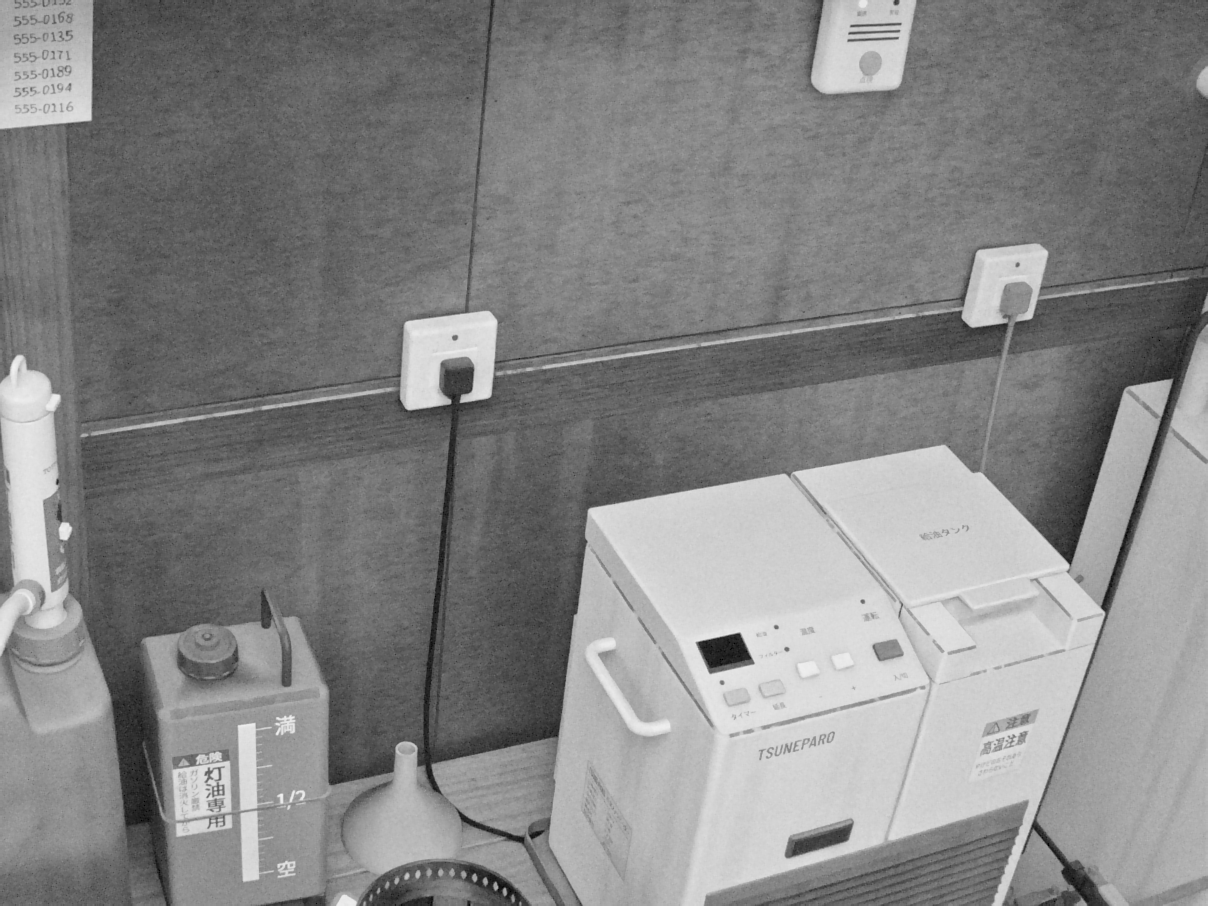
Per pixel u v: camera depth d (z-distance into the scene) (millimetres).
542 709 1997
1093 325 2024
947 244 1865
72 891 1505
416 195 1576
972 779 1621
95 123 1413
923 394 1972
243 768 1598
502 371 1720
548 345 1725
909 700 1514
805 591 1550
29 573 1396
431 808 1820
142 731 1779
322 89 1482
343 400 1660
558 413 1773
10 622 1338
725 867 1538
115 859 1510
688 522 1614
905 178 1793
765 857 1554
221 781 1598
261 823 1645
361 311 1618
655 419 1832
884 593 1561
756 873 1562
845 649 1514
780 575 1565
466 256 1632
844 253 1814
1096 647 2084
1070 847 2235
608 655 1622
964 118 1781
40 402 1321
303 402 1644
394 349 1655
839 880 1603
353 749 1912
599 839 1707
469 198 1600
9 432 1327
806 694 1478
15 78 1358
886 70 1666
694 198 1701
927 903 1695
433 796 1837
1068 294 1980
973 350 1964
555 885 1792
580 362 1751
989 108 1788
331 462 1696
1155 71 1853
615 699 1542
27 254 1447
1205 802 1983
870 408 1949
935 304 1905
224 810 1619
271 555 1726
